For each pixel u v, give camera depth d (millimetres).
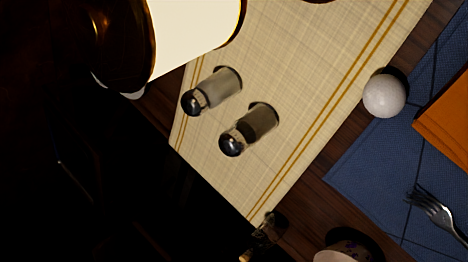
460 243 349
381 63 329
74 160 1366
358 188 427
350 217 466
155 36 156
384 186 399
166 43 163
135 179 2853
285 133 468
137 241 2330
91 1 157
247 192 599
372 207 427
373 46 325
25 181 1701
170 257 2138
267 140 499
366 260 433
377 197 414
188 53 186
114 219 3129
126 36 154
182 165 2348
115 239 2257
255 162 543
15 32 1091
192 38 177
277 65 418
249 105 487
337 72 368
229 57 465
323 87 390
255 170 553
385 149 374
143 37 150
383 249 453
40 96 1412
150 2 148
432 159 339
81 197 2338
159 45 160
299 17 364
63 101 1560
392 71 326
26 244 2115
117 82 183
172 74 572
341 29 339
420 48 296
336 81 374
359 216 454
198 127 598
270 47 411
